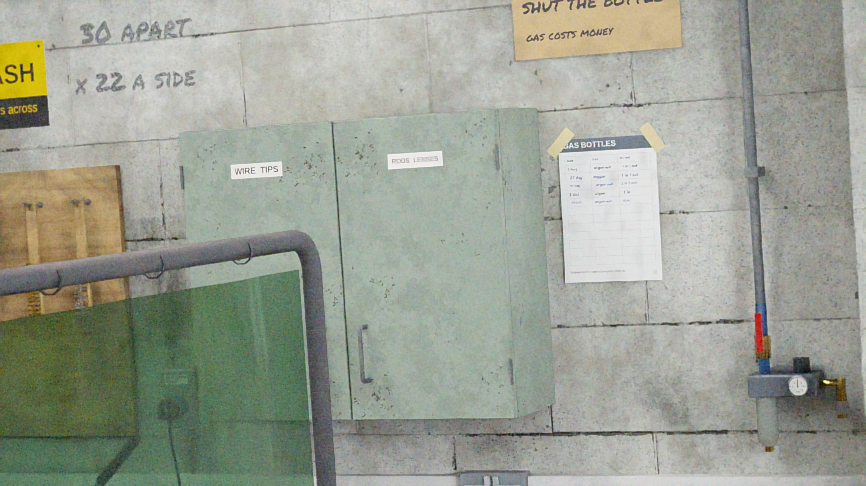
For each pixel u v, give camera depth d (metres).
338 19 4.461
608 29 4.214
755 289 4.078
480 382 4.120
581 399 4.297
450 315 4.136
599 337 4.272
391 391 4.199
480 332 4.113
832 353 4.081
